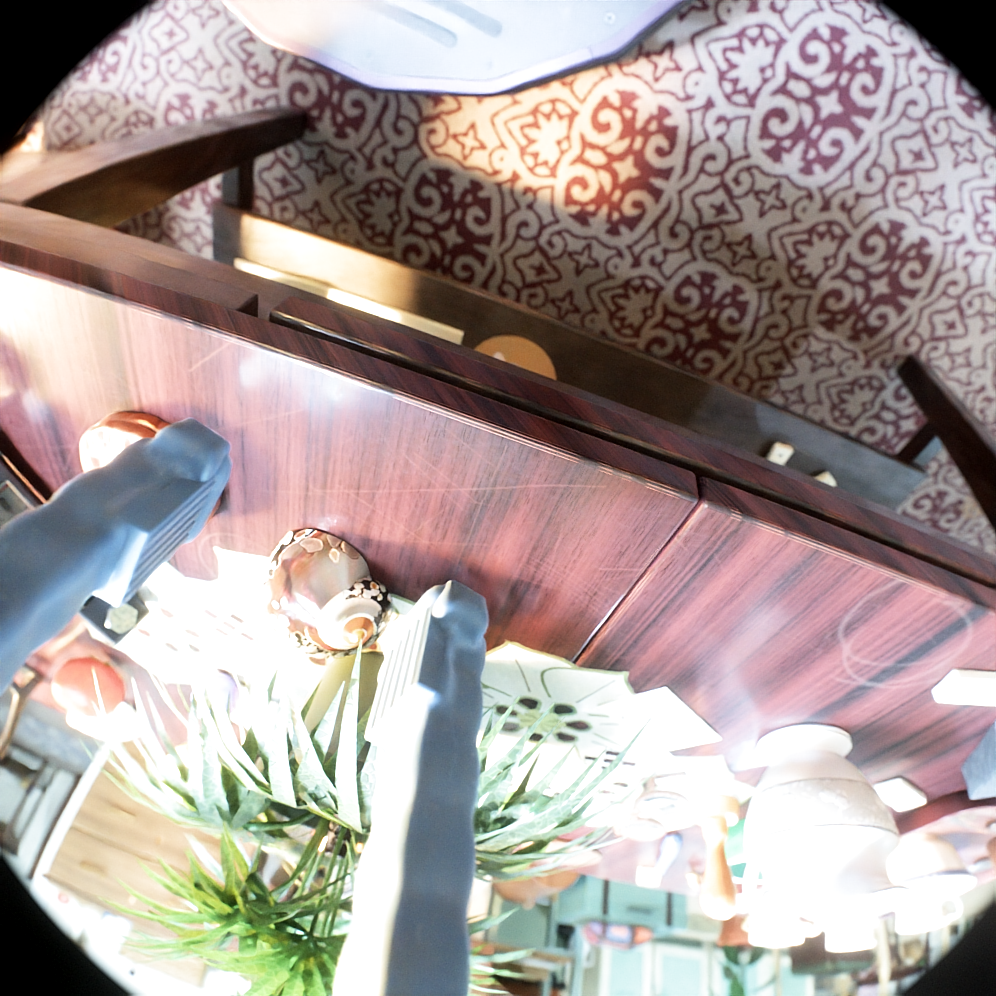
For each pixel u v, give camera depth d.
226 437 0.237
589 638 0.298
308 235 0.589
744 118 0.581
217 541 0.291
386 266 0.602
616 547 0.247
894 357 0.739
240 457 0.245
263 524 0.274
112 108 0.649
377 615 0.275
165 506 0.113
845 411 0.811
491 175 0.670
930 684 0.283
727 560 0.242
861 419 0.815
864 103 0.542
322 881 2.158
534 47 0.375
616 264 0.723
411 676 0.127
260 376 0.212
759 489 0.245
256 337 0.205
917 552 0.255
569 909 2.161
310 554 0.265
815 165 0.599
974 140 0.533
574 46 0.371
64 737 2.920
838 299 0.701
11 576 0.081
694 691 0.319
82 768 3.427
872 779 0.371
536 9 0.357
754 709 0.323
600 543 0.247
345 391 0.211
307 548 0.265
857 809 0.272
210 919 0.222
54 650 0.450
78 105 0.644
